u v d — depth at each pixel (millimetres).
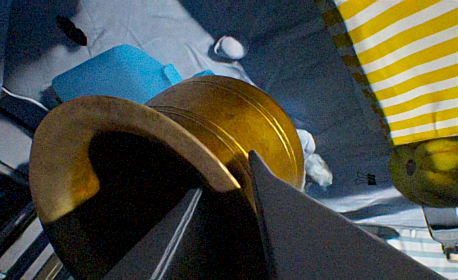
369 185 378
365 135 301
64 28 322
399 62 186
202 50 285
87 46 349
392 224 445
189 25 264
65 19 308
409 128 227
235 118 103
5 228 1207
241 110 109
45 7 316
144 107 63
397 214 414
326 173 315
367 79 206
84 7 295
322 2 177
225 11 238
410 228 393
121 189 152
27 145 1367
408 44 175
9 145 1306
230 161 85
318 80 263
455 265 334
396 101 211
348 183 394
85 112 74
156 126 64
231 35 250
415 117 217
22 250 1621
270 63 267
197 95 110
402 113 218
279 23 229
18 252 1603
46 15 328
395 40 175
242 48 256
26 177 1737
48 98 525
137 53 290
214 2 234
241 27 245
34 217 1407
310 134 335
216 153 83
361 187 390
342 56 208
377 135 295
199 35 270
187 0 242
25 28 364
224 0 230
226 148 88
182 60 308
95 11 294
